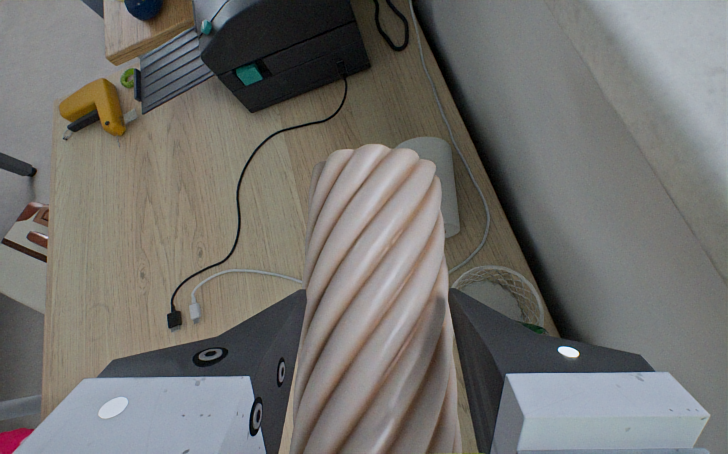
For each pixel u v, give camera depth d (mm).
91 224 558
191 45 532
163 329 477
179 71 526
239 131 546
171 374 82
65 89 1840
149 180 557
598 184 228
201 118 571
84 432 66
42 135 1777
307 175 496
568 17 139
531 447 73
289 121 530
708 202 105
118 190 566
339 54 480
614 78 126
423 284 138
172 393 74
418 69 506
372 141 489
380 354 123
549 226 341
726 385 176
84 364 488
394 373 123
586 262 287
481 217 426
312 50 463
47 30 2027
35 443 64
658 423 70
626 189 201
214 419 69
